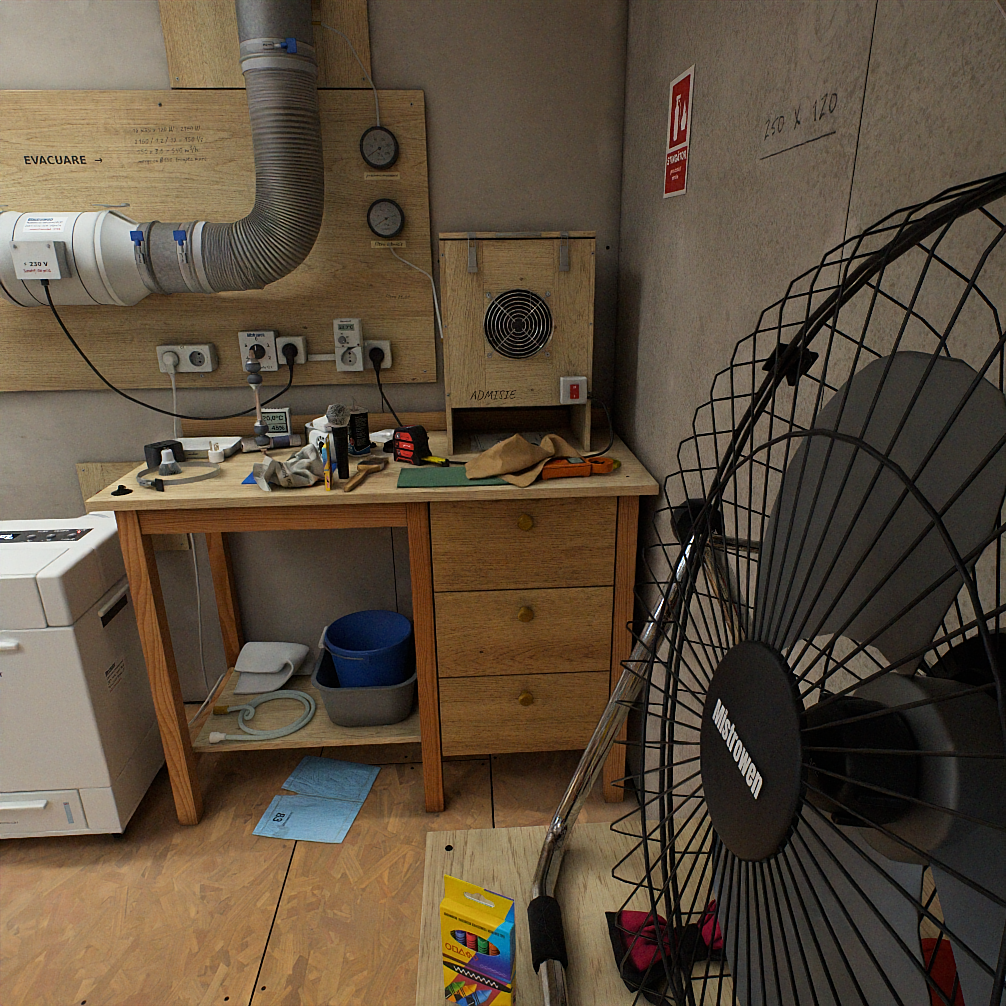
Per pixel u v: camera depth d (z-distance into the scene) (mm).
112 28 1606
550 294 1579
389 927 1462
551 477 1504
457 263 1548
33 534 1594
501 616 1584
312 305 1813
